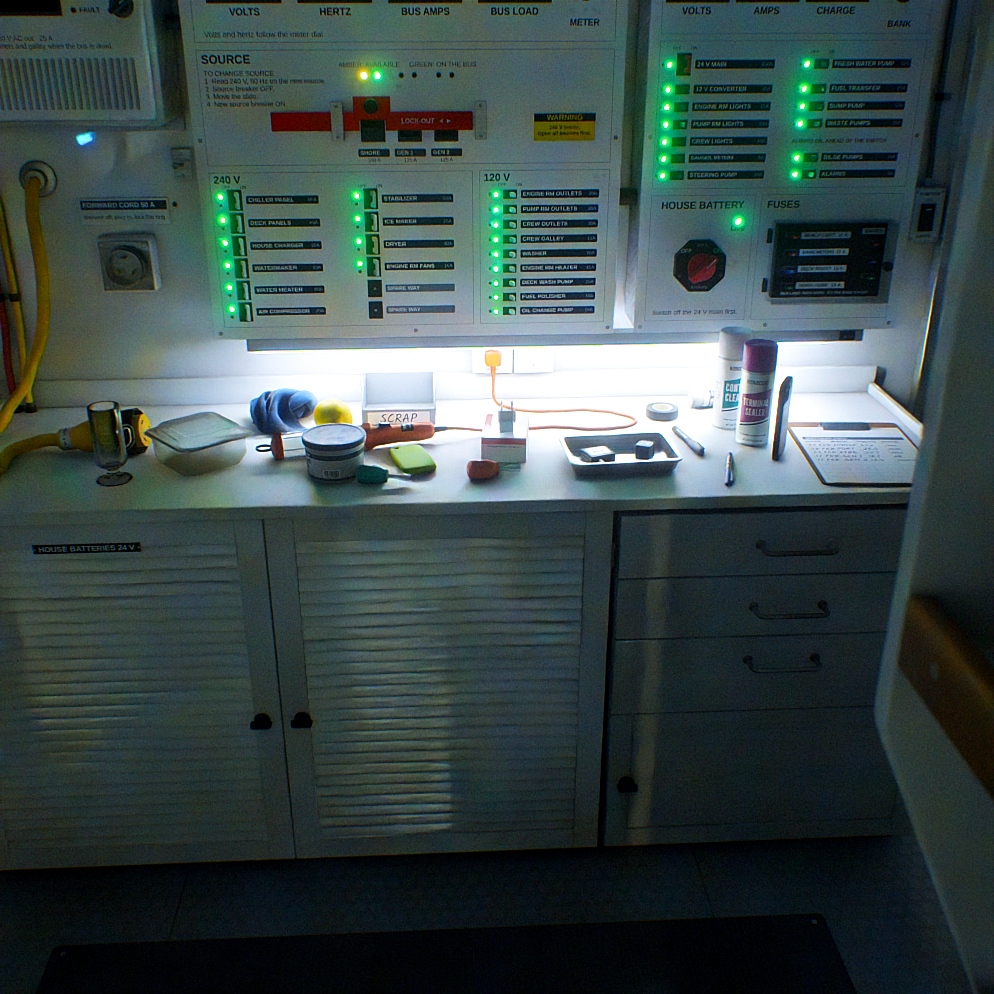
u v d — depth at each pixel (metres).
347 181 2.061
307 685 2.056
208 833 2.196
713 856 2.313
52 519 1.870
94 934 2.123
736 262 2.165
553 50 1.986
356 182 2.063
